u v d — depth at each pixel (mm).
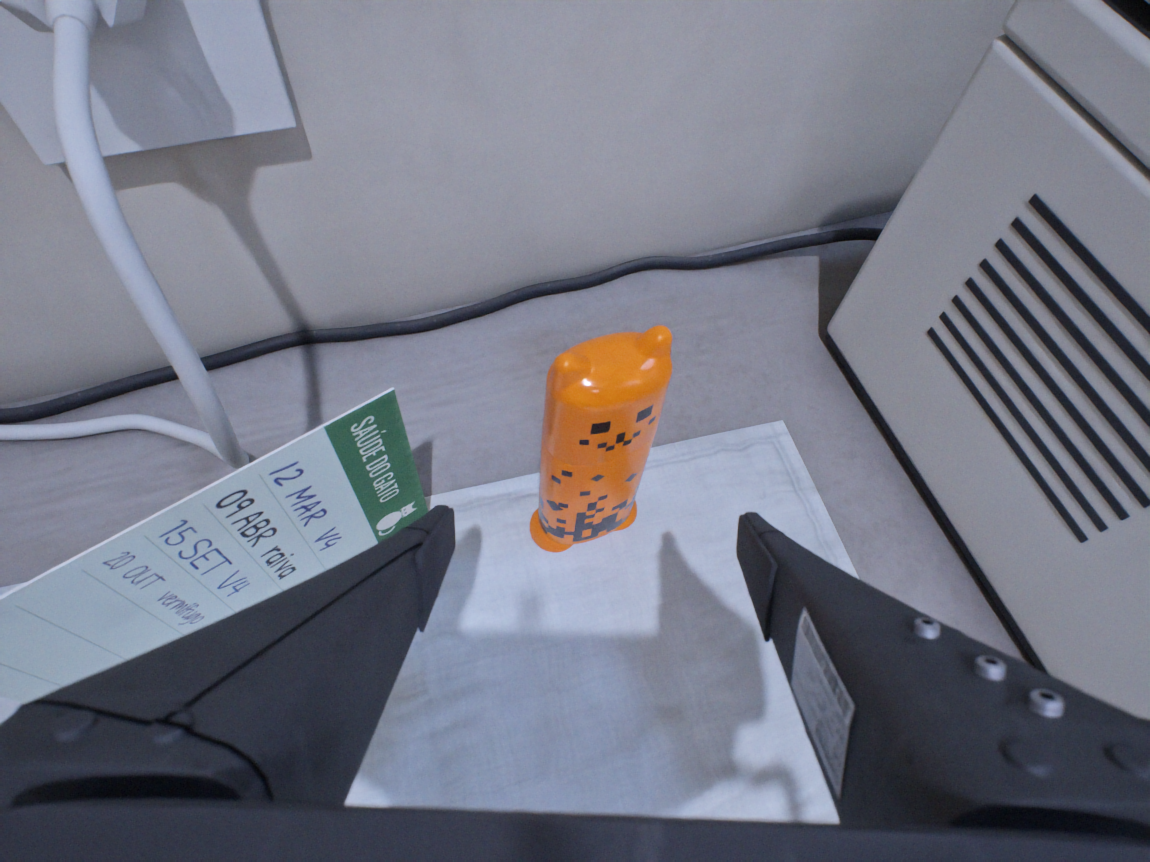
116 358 300
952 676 91
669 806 236
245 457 231
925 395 281
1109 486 216
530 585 272
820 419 320
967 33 305
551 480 231
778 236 378
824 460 310
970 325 251
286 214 269
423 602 140
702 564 281
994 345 242
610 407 191
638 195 322
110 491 282
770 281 361
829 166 348
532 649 260
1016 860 58
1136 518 210
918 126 345
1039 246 217
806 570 129
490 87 253
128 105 209
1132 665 224
